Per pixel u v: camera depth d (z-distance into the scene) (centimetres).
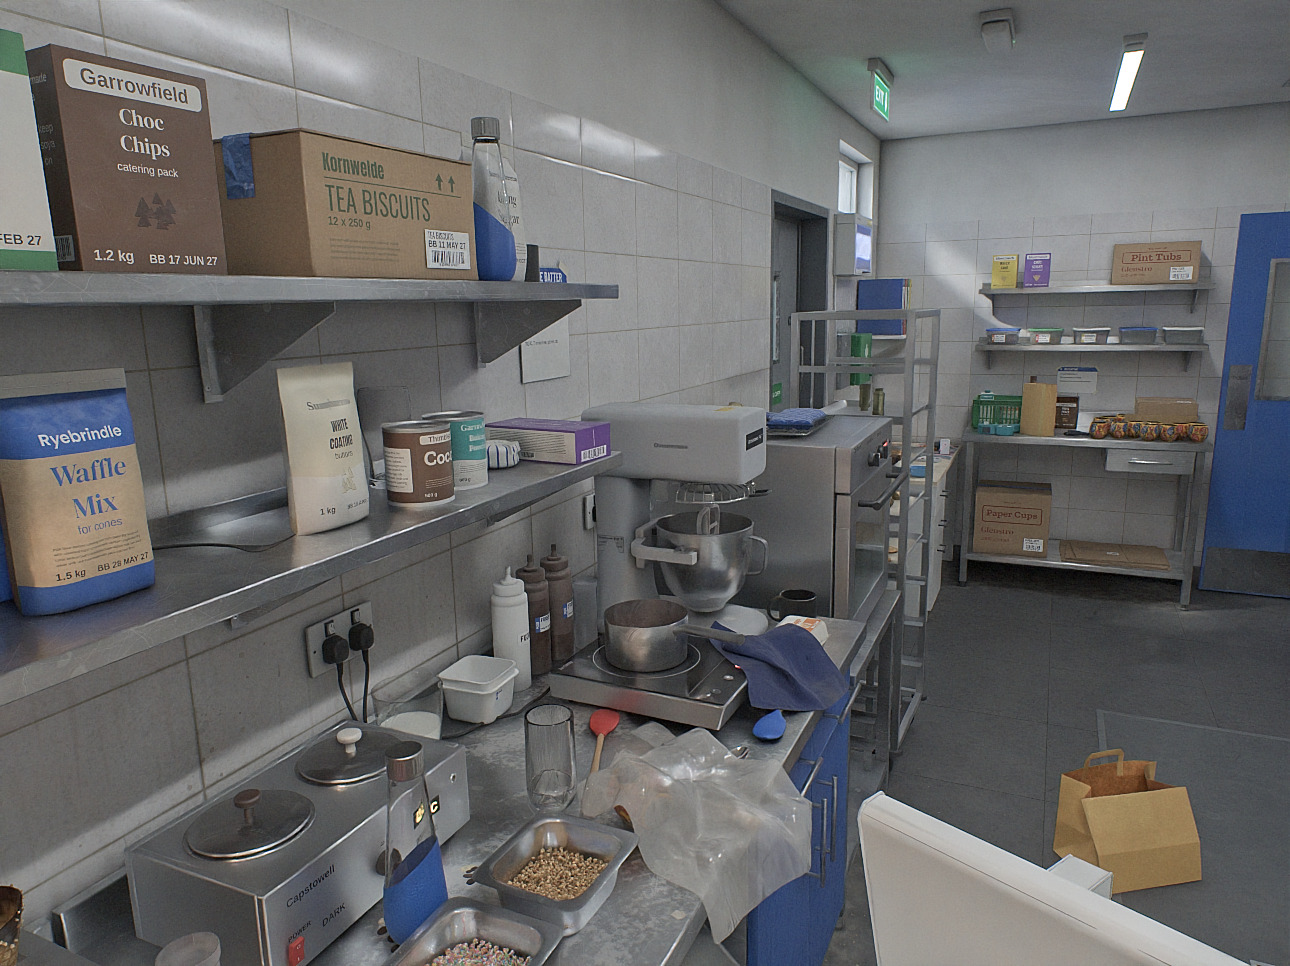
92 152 86.8
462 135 144.9
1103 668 402.0
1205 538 497.8
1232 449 484.3
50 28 102.1
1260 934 234.6
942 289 543.9
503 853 115.7
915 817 115.1
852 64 364.4
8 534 87.1
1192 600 488.0
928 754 329.5
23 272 73.8
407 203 118.7
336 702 150.9
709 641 186.3
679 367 278.0
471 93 173.3
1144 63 374.0
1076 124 498.2
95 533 89.7
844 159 498.6
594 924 111.6
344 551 109.8
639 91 239.7
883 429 256.5
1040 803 296.5
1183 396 501.7
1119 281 484.0
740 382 332.7
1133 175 491.5
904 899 117.7
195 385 122.1
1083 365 519.7
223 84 123.0
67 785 109.7
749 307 336.4
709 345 300.5
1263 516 484.3
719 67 291.7
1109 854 251.4
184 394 120.7
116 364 111.7
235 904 99.3
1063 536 542.1
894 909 120.0
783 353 433.5
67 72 84.4
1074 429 509.0
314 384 118.9
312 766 122.6
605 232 227.4
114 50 108.9
